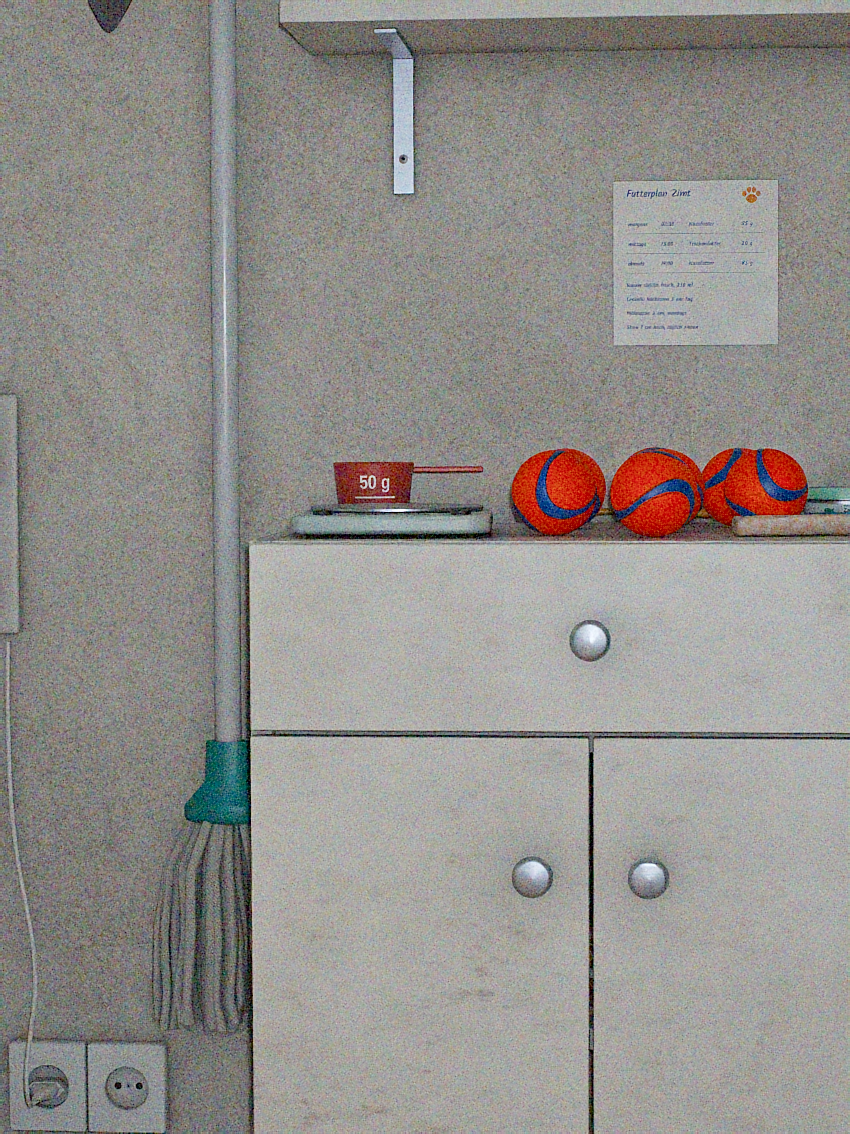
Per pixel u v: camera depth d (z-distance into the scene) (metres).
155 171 2.377
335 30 2.206
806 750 1.959
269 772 1.994
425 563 1.977
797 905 1.965
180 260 2.379
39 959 2.423
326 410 2.375
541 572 1.970
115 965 2.418
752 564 1.956
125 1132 2.413
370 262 2.365
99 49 2.375
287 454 2.380
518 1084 1.990
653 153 2.339
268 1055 2.005
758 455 2.111
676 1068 1.979
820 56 2.322
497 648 1.975
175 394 2.386
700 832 1.969
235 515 2.335
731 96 2.330
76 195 2.384
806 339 2.336
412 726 1.984
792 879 1.965
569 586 1.968
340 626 1.984
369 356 2.369
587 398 2.355
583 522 2.070
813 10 2.124
